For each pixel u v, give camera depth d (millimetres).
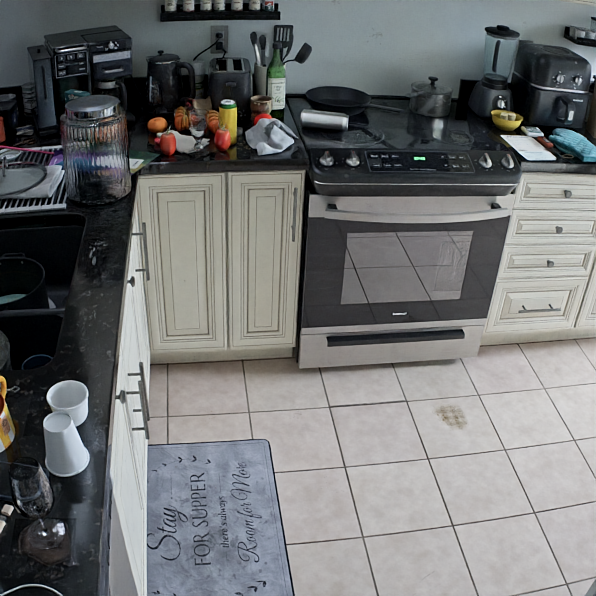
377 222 2373
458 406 2625
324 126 2394
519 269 2629
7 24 2387
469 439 2478
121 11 2447
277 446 2415
